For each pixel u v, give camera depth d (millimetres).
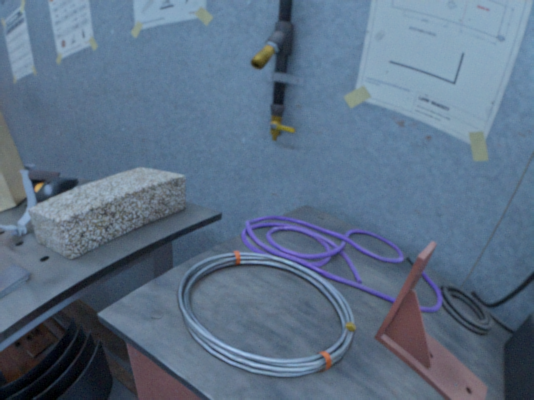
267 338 277
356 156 344
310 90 303
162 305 307
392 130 268
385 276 346
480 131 167
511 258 243
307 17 195
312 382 248
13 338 389
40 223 362
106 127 659
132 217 392
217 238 719
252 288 321
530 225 189
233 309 301
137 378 375
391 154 298
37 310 323
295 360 241
